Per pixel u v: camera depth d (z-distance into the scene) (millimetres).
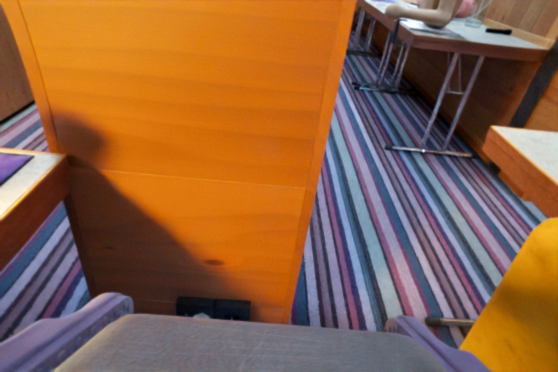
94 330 111
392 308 1316
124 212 681
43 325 105
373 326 1243
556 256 216
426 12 1898
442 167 2272
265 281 793
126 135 590
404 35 2074
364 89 3338
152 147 603
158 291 808
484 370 101
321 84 544
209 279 788
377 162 2230
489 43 1950
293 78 539
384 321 1265
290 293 817
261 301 832
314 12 489
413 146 2480
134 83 542
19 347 91
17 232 486
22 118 2173
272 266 767
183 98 555
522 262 241
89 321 111
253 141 598
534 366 252
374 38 5196
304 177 639
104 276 779
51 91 548
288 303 836
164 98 555
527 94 2071
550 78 1925
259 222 698
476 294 1419
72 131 585
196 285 798
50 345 95
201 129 585
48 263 1307
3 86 2059
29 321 1119
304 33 503
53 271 1281
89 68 529
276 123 580
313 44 512
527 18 2174
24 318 1126
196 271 773
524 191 784
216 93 551
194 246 732
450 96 2968
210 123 579
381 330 1234
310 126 583
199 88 547
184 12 487
